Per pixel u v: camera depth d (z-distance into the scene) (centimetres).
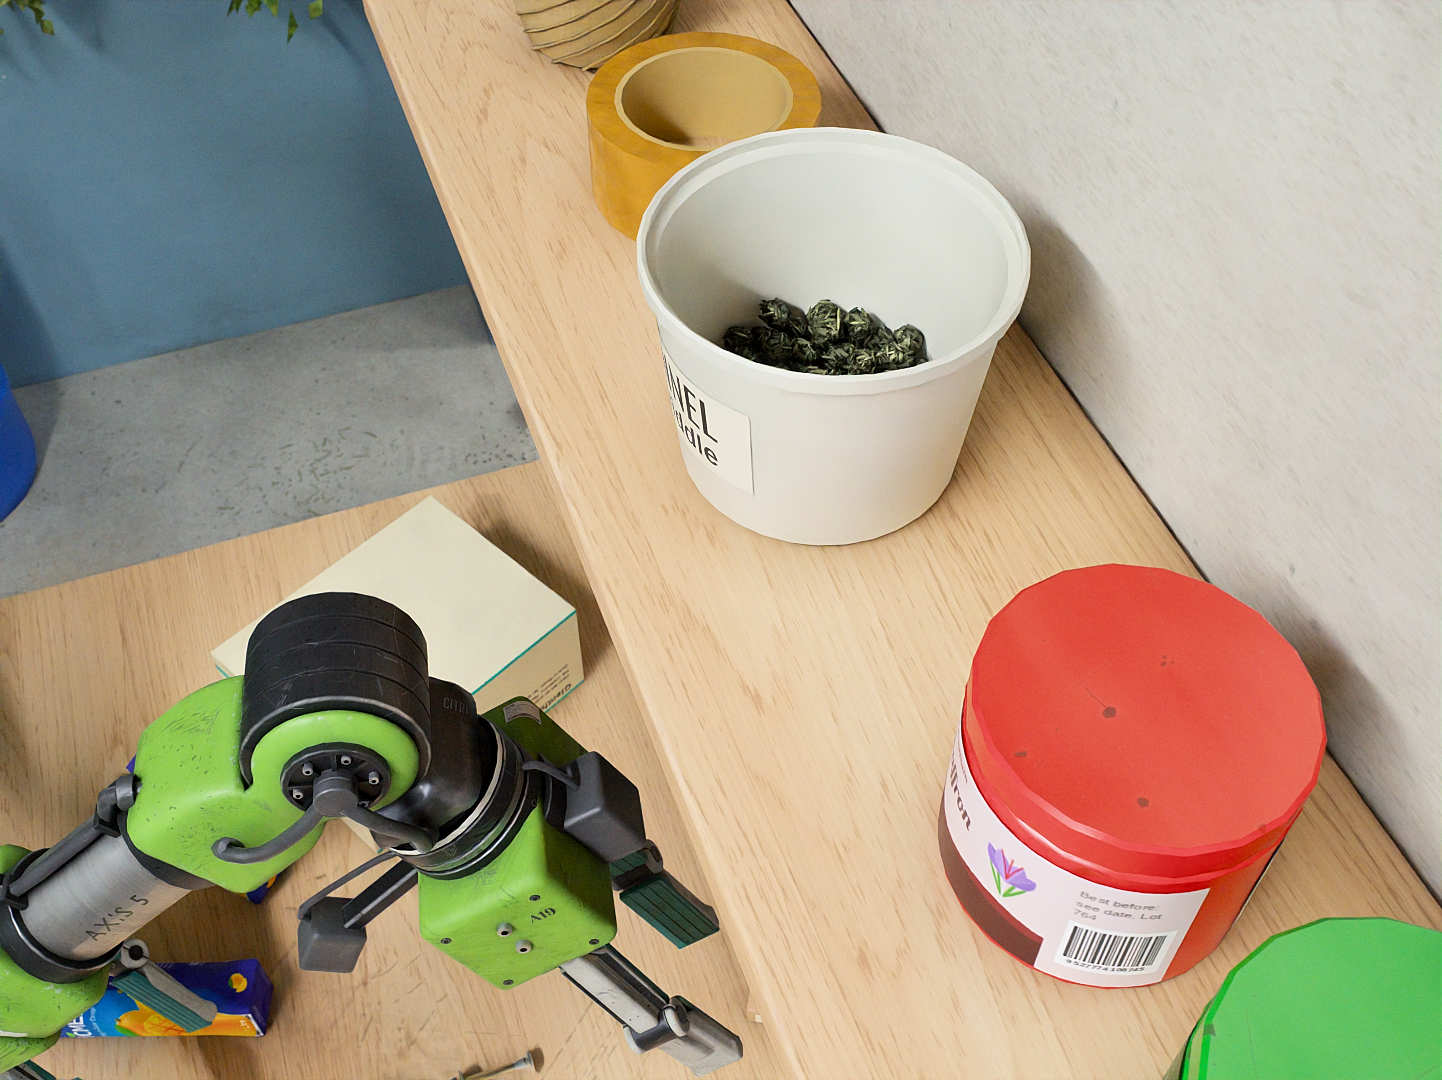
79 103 227.9
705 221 58.6
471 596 109.4
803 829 51.2
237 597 120.9
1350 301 46.7
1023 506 60.4
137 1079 96.4
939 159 57.7
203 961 101.4
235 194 248.2
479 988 100.2
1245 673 44.4
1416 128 42.1
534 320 67.3
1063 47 58.7
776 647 56.0
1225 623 45.5
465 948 60.4
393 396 259.6
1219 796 41.8
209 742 56.4
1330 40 44.4
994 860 45.3
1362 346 46.7
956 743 46.8
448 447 252.0
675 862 106.1
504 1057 97.3
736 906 49.4
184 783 55.4
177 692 115.1
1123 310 59.6
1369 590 49.6
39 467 249.2
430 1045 97.8
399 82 79.2
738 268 61.3
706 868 51.5
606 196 70.5
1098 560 58.6
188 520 241.9
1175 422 58.2
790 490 55.8
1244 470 54.6
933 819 51.4
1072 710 43.5
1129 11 53.8
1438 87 40.9
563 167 74.3
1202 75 50.8
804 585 57.8
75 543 238.9
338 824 108.0
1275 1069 36.9
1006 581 58.0
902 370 50.1
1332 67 44.7
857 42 77.6
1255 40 47.7
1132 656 44.7
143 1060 97.2
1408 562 47.3
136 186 241.1
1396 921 39.4
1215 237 52.5
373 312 273.2
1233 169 50.5
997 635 45.2
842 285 63.0
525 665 107.6
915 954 48.4
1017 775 42.1
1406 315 44.5
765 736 53.5
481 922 59.4
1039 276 65.6
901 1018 47.0
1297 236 48.3
